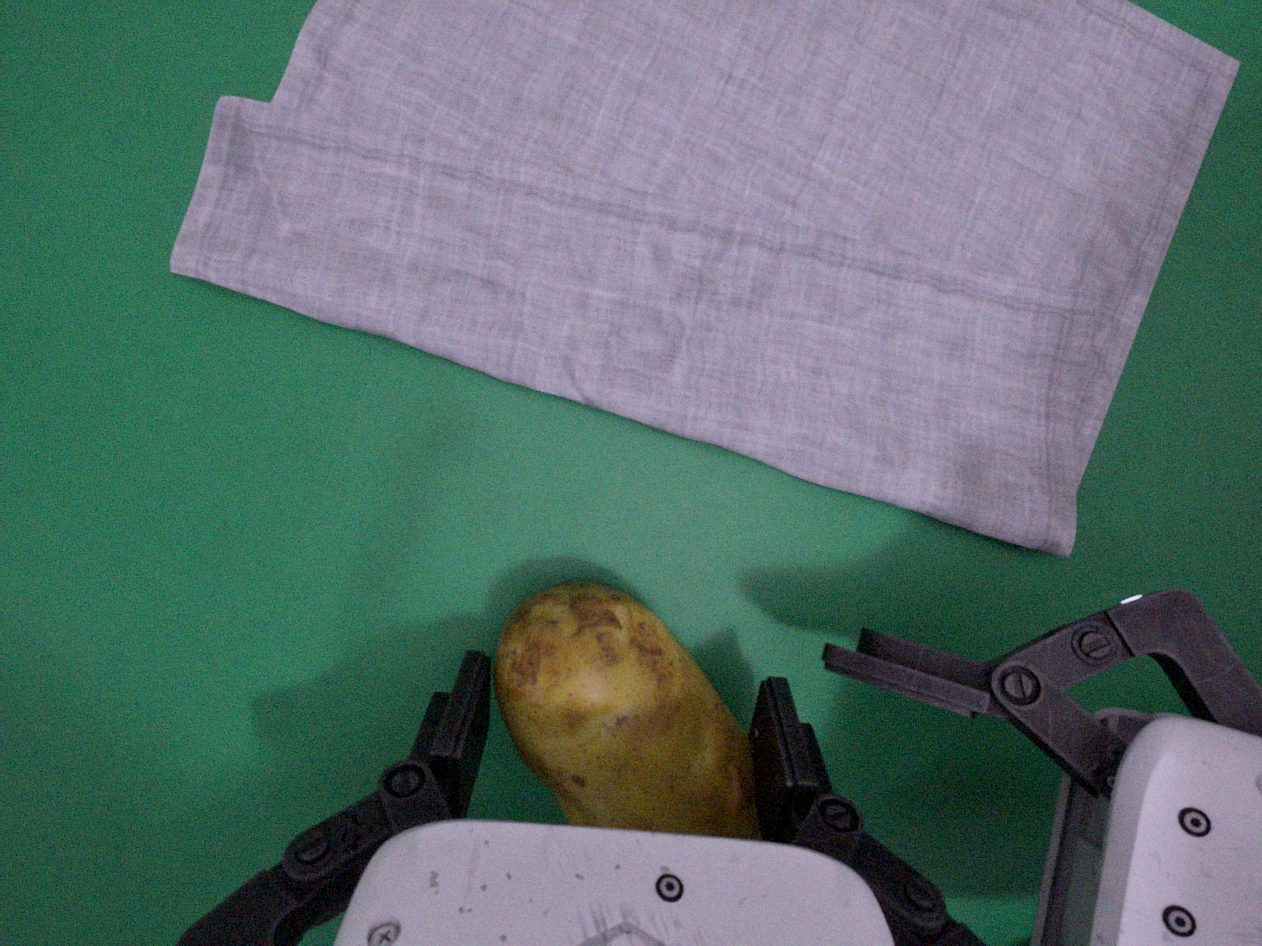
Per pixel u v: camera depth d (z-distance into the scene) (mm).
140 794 210
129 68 215
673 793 182
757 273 233
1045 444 237
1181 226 253
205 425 215
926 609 238
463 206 223
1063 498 233
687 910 120
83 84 213
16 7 212
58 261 211
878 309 237
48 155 212
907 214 240
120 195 214
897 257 238
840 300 236
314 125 218
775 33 237
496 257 223
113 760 209
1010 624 241
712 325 230
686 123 232
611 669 180
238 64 218
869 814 234
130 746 210
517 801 222
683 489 230
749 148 235
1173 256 252
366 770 217
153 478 212
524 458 225
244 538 215
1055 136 247
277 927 132
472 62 225
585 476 227
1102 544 246
